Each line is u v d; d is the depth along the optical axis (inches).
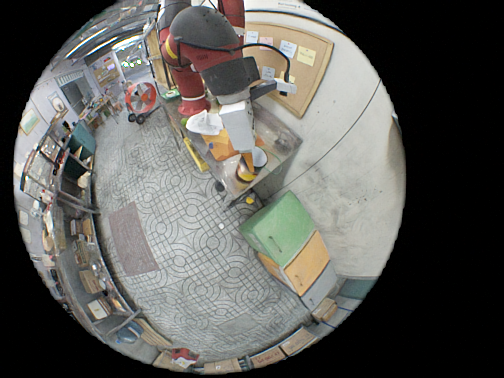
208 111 22.88
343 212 11.45
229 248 37.29
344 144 8.64
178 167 53.13
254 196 46.11
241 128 6.93
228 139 18.70
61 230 11.28
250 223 28.30
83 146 46.75
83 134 46.83
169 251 36.74
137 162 55.46
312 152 15.97
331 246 14.88
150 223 41.59
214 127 19.01
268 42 8.11
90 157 55.33
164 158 55.77
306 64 6.66
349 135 7.07
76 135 37.93
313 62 5.35
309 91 9.76
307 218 19.69
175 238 39.22
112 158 58.21
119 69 95.77
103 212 42.36
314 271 12.88
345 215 10.89
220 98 6.68
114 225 39.71
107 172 53.48
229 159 16.99
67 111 31.82
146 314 19.15
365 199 5.77
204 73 5.01
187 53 4.00
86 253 22.95
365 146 4.56
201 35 2.54
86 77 50.20
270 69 12.78
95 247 27.03
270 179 33.07
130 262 32.55
